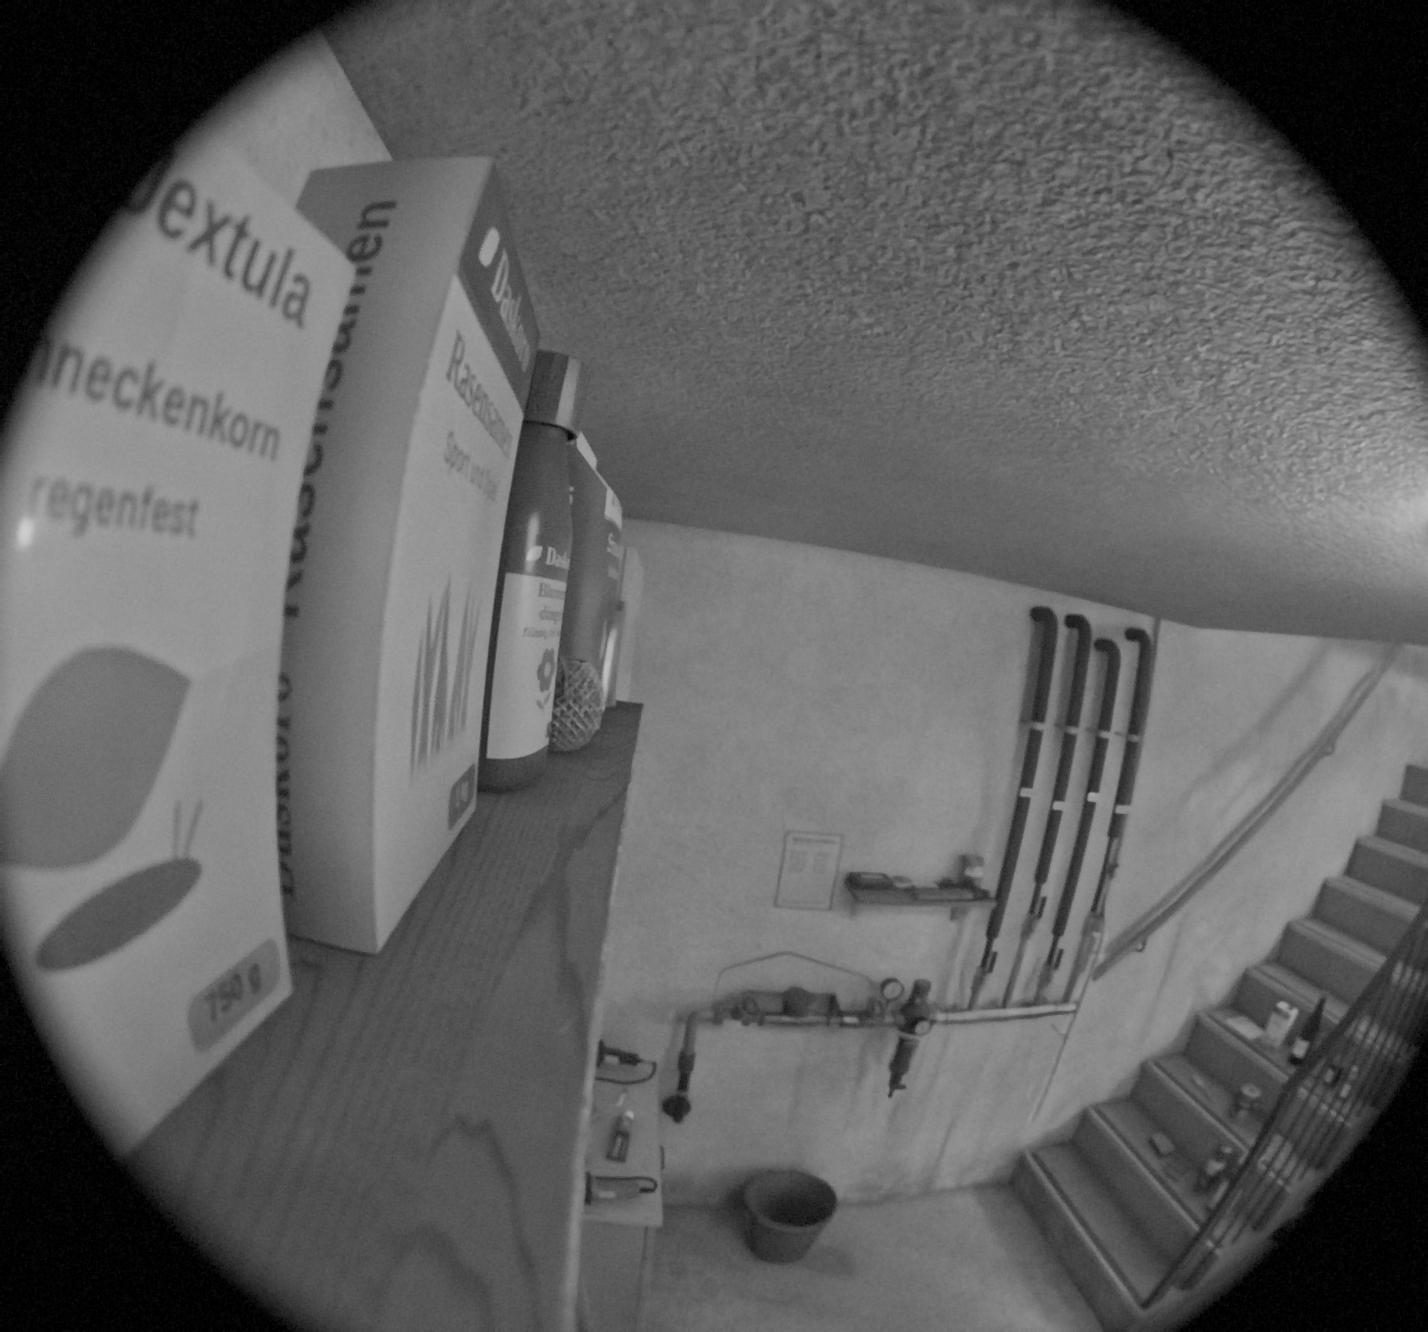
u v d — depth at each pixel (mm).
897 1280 1598
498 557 336
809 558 1779
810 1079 1934
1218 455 511
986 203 271
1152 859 1993
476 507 264
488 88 209
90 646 74
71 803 71
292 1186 85
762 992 1880
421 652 216
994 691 1867
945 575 1821
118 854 83
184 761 105
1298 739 2041
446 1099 129
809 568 1782
